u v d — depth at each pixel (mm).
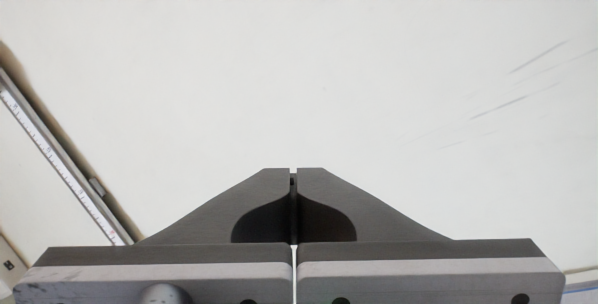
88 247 80
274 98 622
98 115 826
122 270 73
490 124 500
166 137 765
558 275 74
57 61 810
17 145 1015
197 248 79
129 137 812
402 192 595
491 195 538
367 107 562
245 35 598
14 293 71
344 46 539
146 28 674
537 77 457
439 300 75
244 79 632
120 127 811
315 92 587
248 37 597
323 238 123
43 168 1008
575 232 511
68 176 919
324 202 120
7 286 1258
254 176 139
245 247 80
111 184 909
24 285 71
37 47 818
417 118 538
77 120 864
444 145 537
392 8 493
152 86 725
